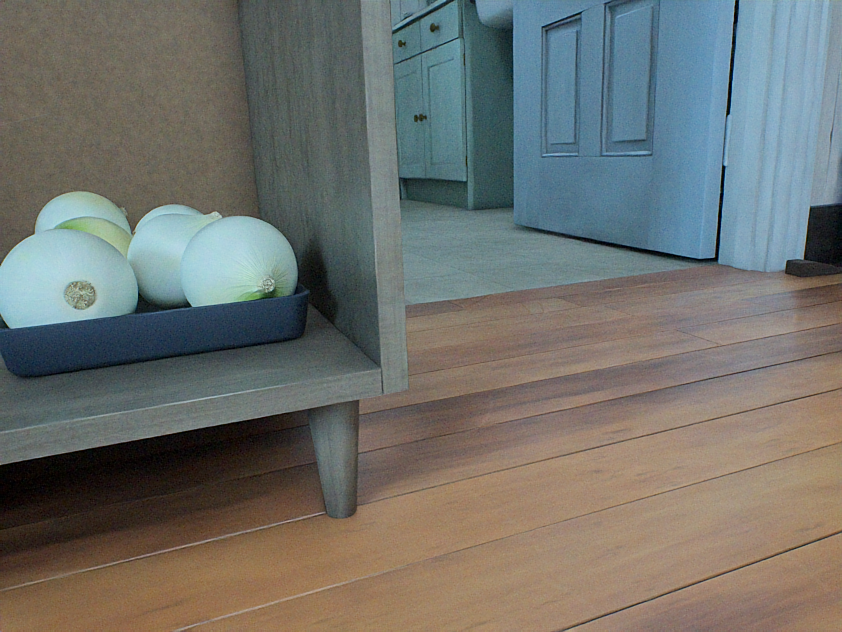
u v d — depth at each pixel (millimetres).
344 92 388
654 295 1051
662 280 1163
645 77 1376
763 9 1115
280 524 444
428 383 697
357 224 400
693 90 1242
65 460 552
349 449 431
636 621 338
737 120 1208
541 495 464
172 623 352
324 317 522
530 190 1883
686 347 781
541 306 1011
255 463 532
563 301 1037
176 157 764
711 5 1176
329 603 362
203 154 774
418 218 2419
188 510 464
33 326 389
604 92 1508
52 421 333
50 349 397
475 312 992
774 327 847
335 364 404
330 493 439
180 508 468
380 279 379
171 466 533
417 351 811
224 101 770
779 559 383
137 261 495
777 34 1109
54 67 699
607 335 844
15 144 702
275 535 429
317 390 380
